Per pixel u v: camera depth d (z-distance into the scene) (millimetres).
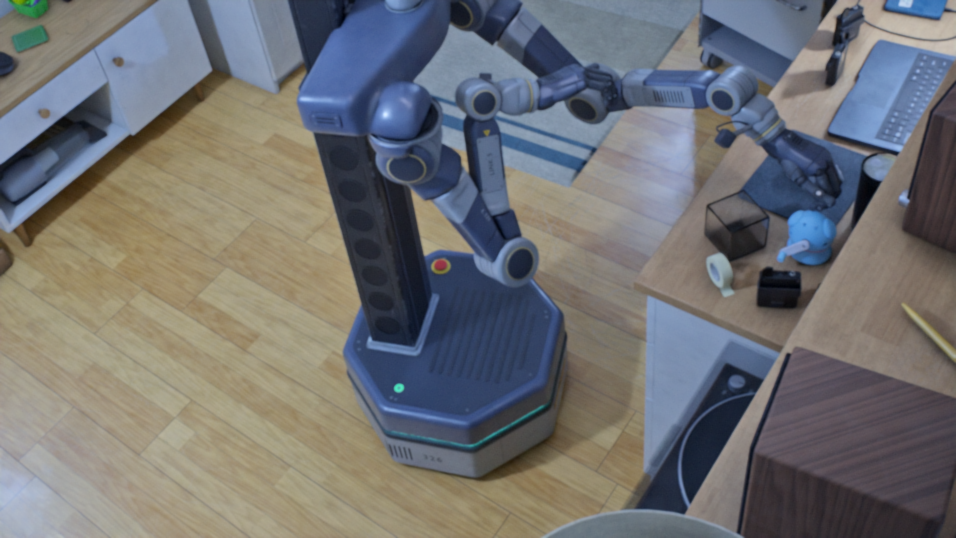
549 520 2316
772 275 1685
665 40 3438
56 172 3250
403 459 2422
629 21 3541
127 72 3236
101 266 3117
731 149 2015
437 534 2335
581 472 2386
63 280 3101
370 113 1641
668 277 1819
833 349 1091
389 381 2350
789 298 1713
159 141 3497
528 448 2409
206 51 3697
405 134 1623
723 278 1751
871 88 2054
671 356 1920
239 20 3417
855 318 1113
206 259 3067
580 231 2909
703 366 1876
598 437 2443
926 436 812
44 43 3122
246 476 2521
